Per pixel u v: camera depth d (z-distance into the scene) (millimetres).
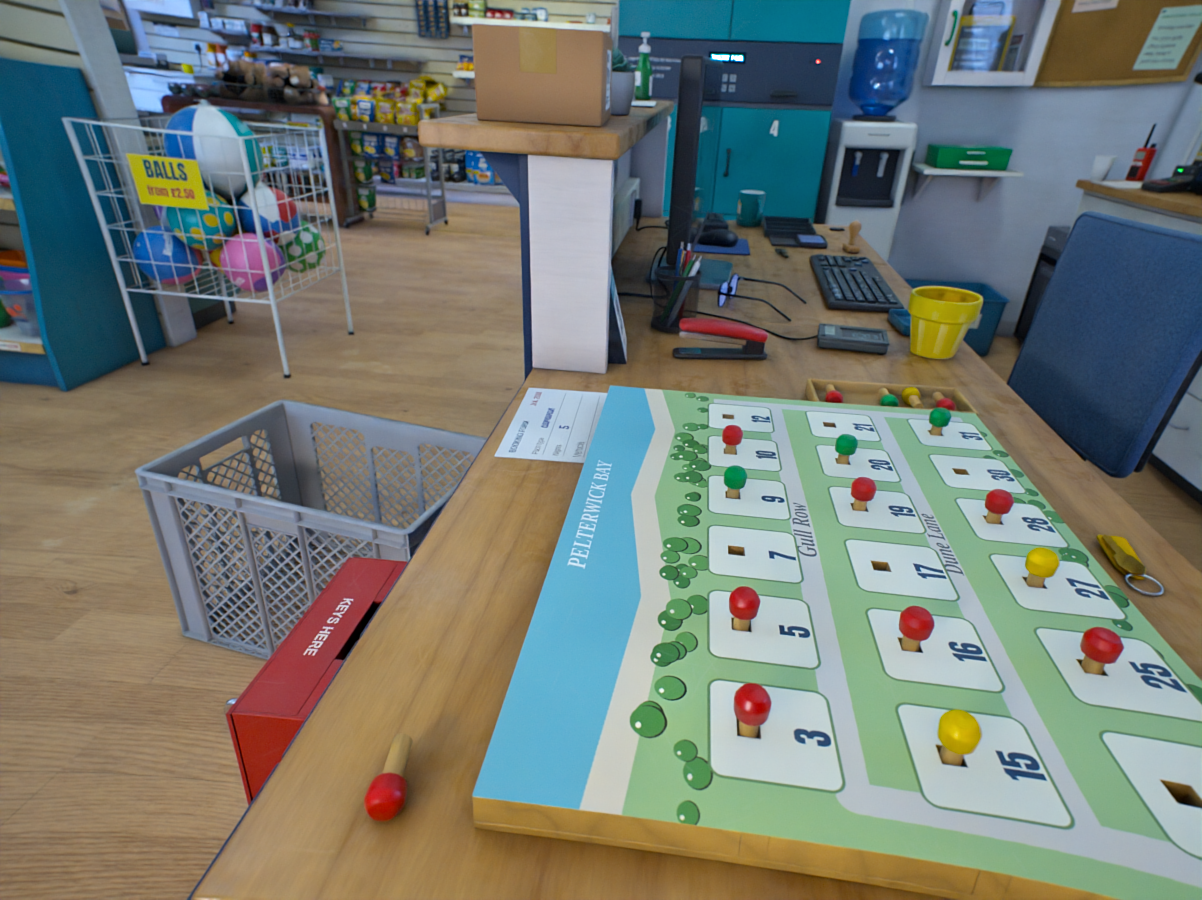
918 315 1157
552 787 412
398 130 5217
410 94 6712
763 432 845
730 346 1205
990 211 3559
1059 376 1580
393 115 5216
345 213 5607
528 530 688
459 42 6728
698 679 490
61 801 1266
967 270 3689
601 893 389
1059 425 1569
